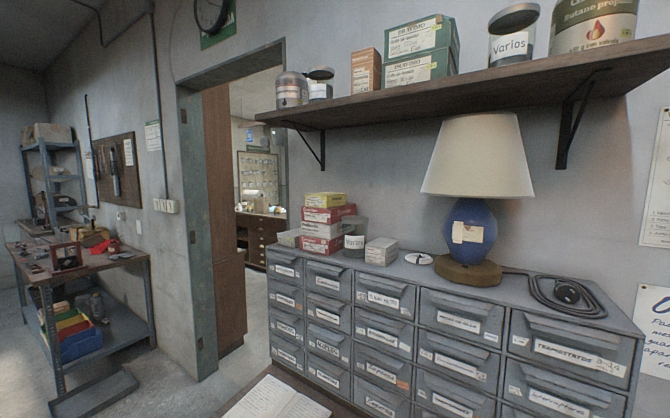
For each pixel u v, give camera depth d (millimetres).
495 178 483
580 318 433
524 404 487
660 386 546
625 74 418
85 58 2361
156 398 1654
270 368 904
